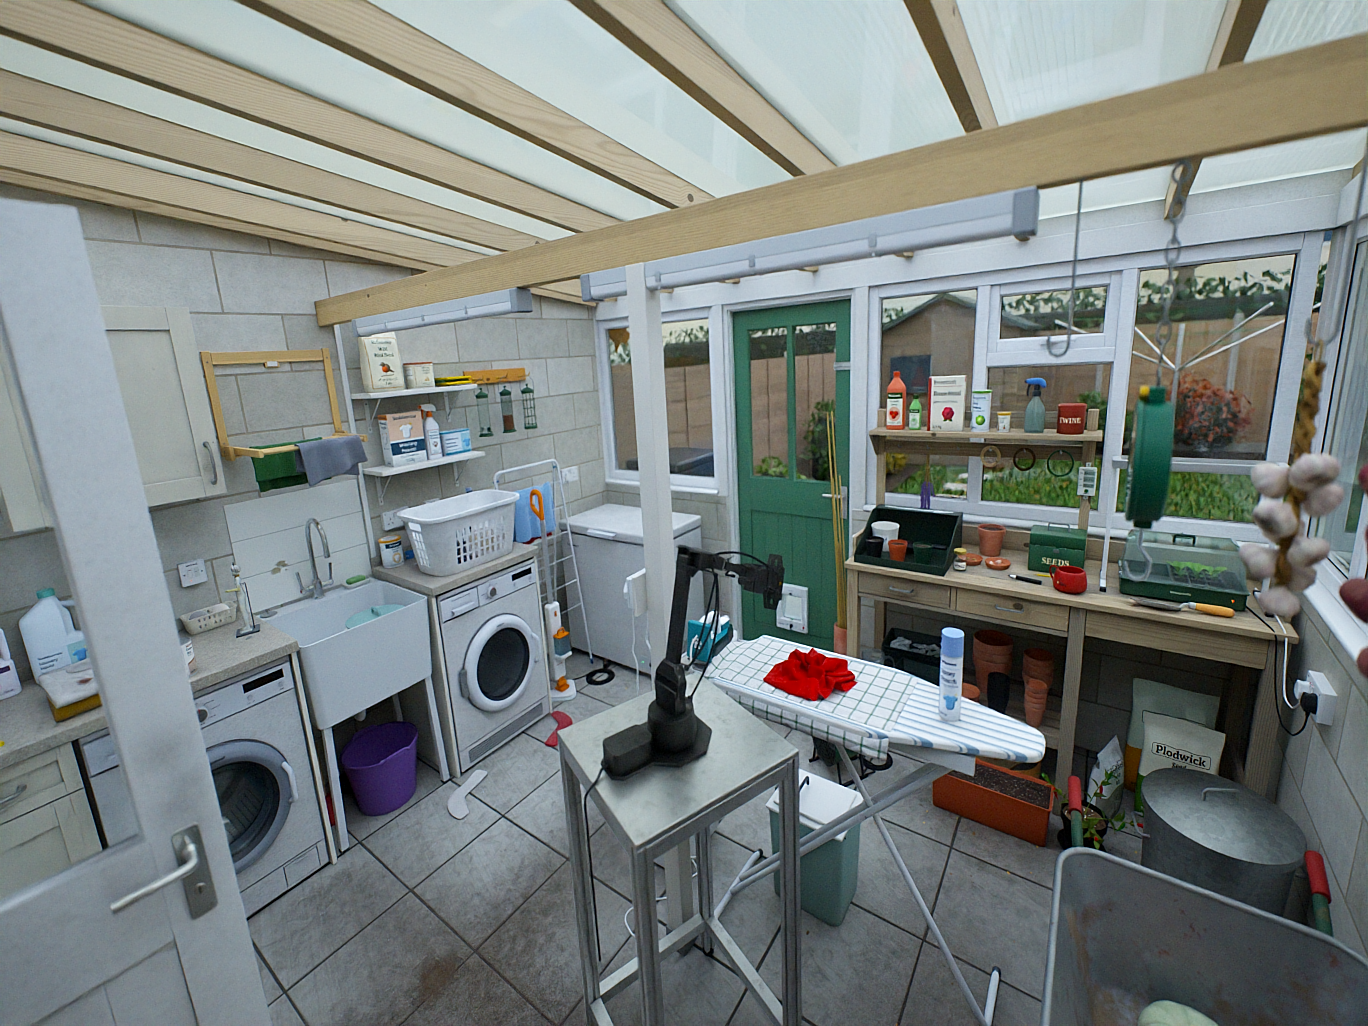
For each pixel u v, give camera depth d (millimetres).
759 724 1564
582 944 1696
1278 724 2138
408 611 2677
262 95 1526
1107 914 1486
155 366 2125
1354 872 1498
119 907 1017
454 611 2843
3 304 893
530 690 3320
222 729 2142
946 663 1555
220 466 2300
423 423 3287
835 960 1974
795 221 1307
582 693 3670
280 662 2280
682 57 1312
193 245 2406
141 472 2116
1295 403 2259
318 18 1169
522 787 2883
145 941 1095
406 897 2319
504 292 1939
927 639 3166
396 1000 1936
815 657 1856
